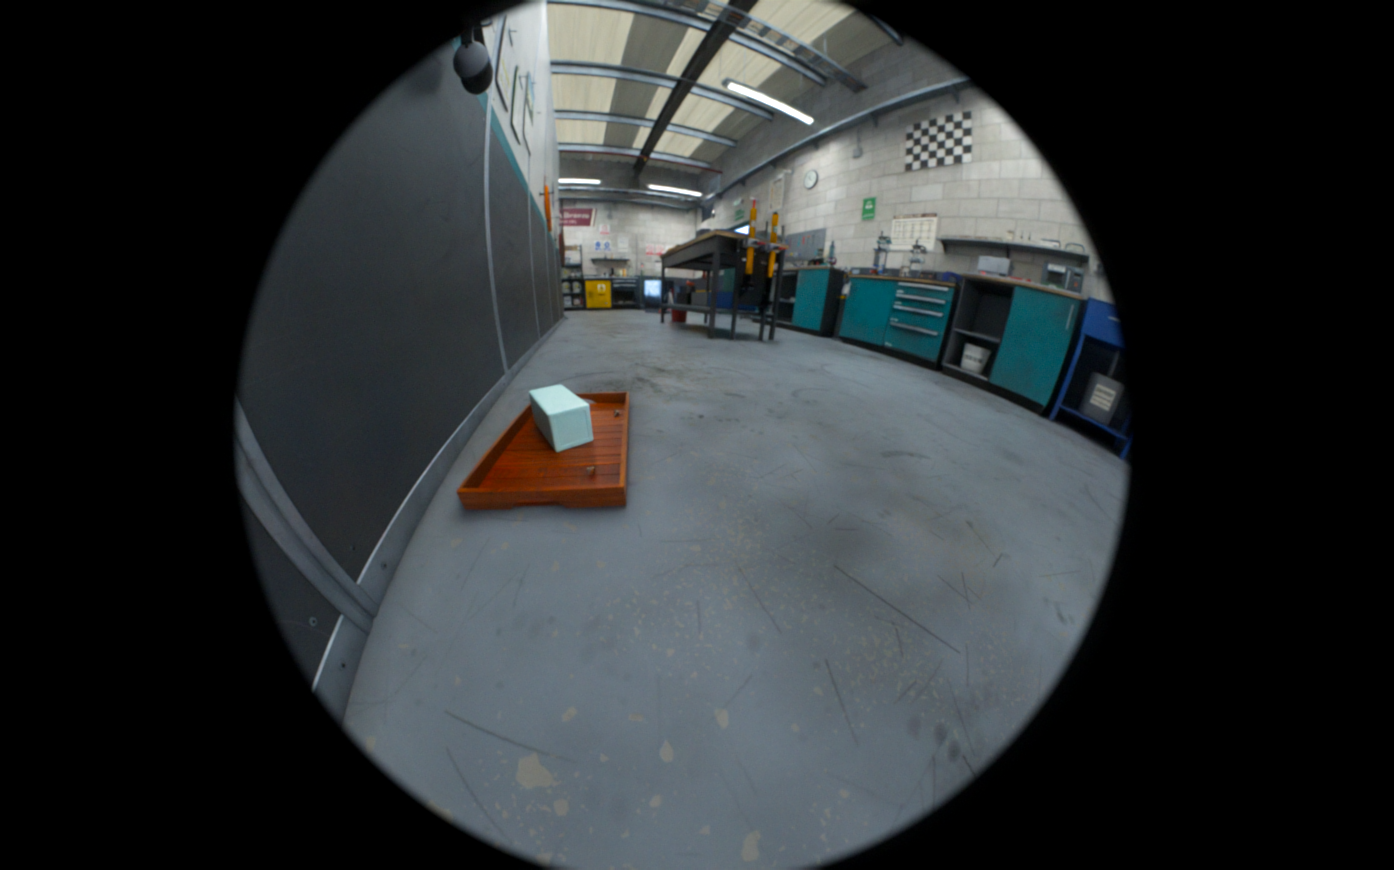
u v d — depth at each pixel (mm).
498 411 729
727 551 349
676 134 4316
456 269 507
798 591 293
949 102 1097
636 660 221
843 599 278
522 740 139
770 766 136
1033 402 1170
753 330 3165
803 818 94
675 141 4607
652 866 69
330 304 169
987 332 1686
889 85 1504
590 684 195
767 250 1827
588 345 1745
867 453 598
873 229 2557
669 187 5578
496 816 79
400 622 196
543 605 261
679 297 3171
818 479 501
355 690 113
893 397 1049
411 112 195
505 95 549
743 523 397
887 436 689
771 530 384
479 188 568
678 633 249
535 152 1294
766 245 1841
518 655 207
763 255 1940
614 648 230
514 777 111
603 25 1475
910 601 261
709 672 214
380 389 274
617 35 1670
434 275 411
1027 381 1167
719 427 691
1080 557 227
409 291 333
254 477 82
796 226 3719
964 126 1117
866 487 478
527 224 1290
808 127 2804
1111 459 575
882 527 381
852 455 587
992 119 856
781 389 1018
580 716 168
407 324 337
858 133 2167
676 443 608
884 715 156
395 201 245
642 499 437
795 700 185
